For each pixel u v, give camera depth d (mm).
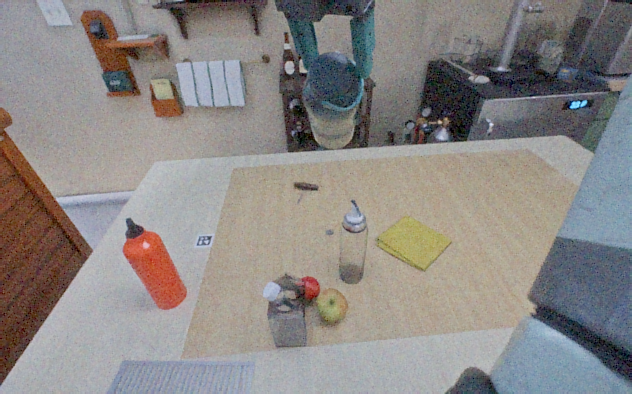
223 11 1573
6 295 920
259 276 784
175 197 1069
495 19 1738
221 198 1057
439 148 1301
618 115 192
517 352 170
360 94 384
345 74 342
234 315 697
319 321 680
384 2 1626
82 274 806
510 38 1520
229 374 594
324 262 815
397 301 715
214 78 1696
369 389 570
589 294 157
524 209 967
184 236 911
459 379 187
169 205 1033
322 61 344
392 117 2049
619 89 1395
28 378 601
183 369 605
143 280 643
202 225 948
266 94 1862
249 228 929
